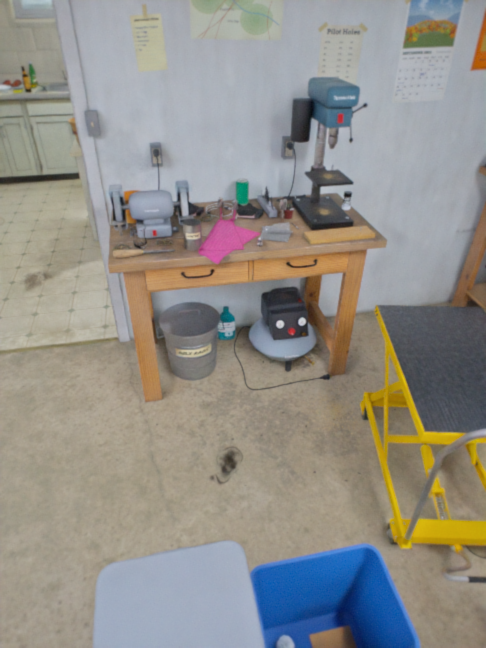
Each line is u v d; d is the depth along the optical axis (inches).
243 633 39.98
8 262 140.44
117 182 87.45
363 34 81.12
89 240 153.08
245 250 74.96
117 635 39.82
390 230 106.25
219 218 84.59
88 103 78.75
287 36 78.91
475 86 90.59
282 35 78.67
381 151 94.54
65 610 61.57
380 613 53.15
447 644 58.53
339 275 110.82
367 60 83.76
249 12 75.74
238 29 76.83
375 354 105.46
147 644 39.28
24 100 179.05
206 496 75.58
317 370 100.91
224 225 82.51
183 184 75.74
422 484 77.59
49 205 178.01
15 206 177.04
